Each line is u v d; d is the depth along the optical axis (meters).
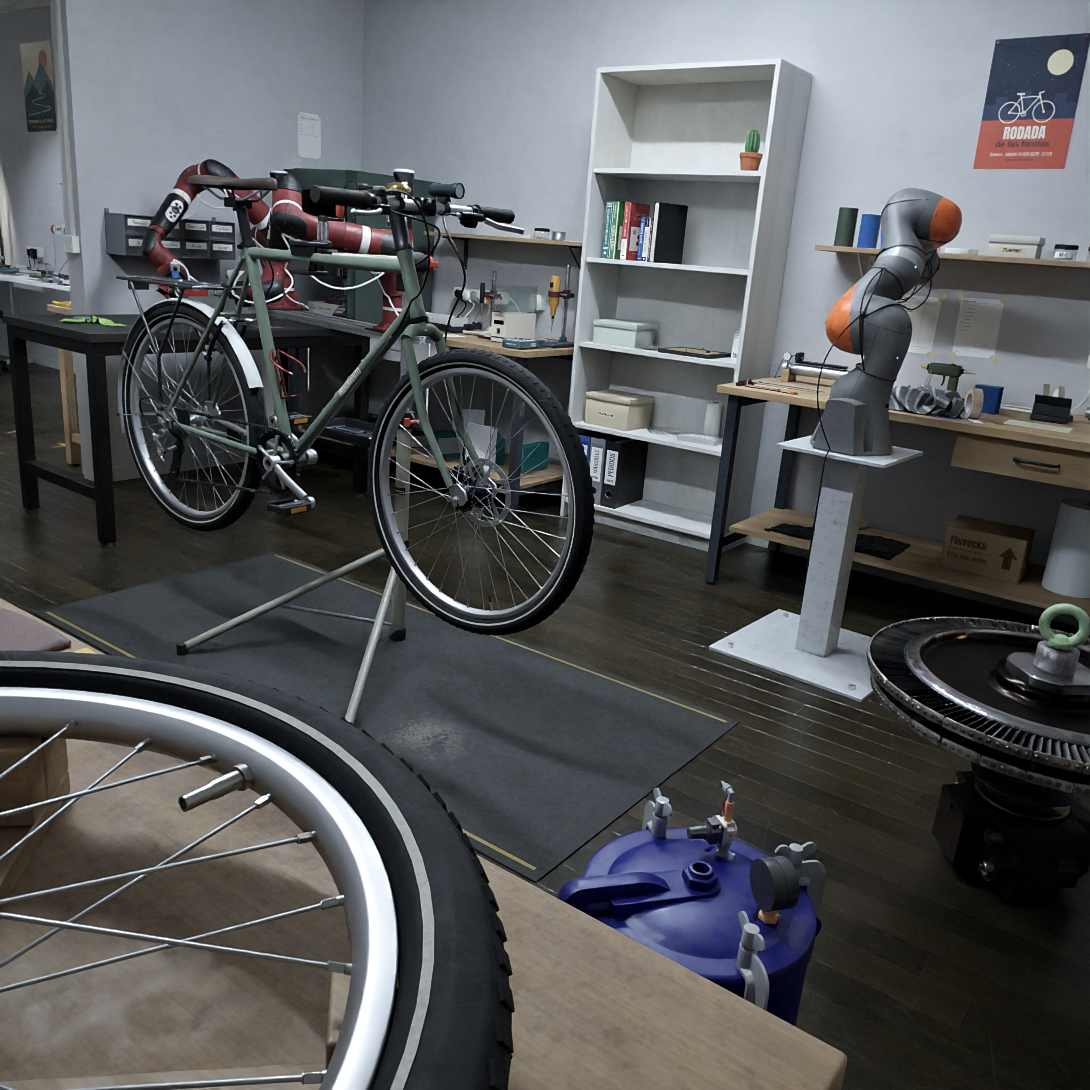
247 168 4.631
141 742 0.489
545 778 2.226
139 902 0.482
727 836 1.308
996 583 3.281
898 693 1.794
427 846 0.385
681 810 2.147
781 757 2.413
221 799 0.574
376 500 2.327
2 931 0.456
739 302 4.043
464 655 2.856
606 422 4.269
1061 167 3.273
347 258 2.236
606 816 2.095
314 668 2.695
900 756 2.465
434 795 0.433
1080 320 3.329
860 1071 1.482
